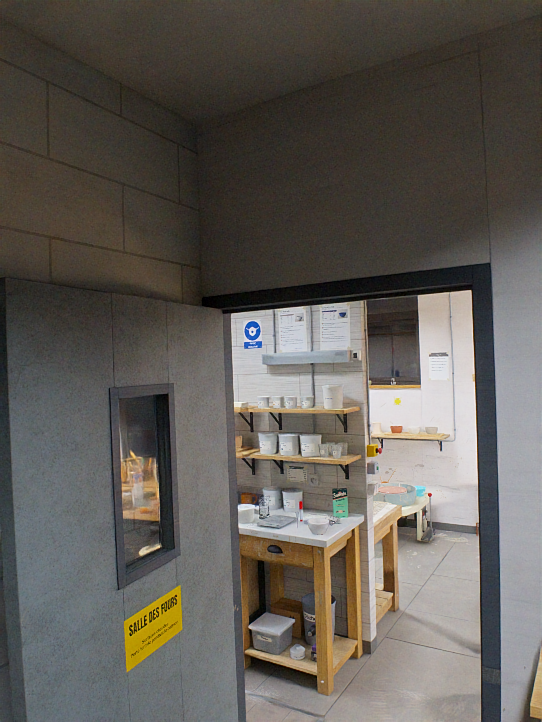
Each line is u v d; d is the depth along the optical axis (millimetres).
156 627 1400
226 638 1721
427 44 1389
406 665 3186
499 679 1341
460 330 5608
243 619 3218
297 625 3352
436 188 1410
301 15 1256
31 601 1048
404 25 1305
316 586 2942
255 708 2831
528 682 1306
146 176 1618
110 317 1288
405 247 1458
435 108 1406
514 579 1323
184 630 1514
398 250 1468
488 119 1336
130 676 1300
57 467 1125
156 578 1410
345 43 1378
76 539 1164
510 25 1301
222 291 1785
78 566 1165
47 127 1320
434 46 1398
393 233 1475
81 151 1410
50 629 1087
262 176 1695
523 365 1307
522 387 1309
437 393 5746
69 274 1369
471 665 3145
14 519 1023
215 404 1712
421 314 5822
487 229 1345
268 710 2810
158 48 1369
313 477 3490
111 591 1255
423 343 5817
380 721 2680
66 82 1371
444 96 1393
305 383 3544
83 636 1168
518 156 1302
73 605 1147
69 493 1152
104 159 1477
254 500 3749
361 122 1517
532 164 1286
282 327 3628
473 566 4687
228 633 1734
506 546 1333
